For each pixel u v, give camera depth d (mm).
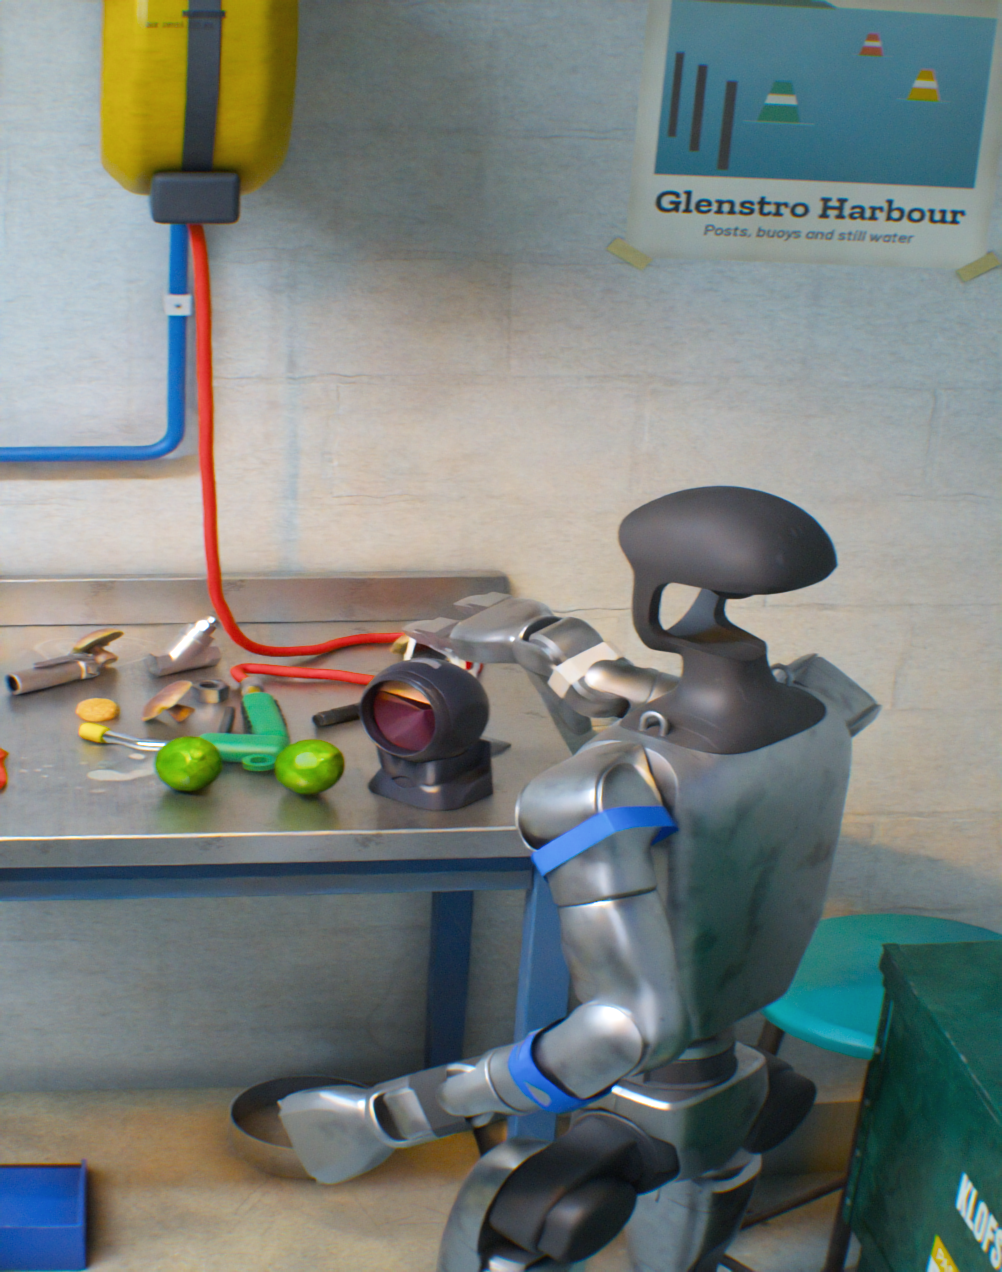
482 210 2338
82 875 1998
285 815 2015
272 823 1999
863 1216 1893
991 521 2572
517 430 2446
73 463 2392
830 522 2544
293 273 2338
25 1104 2663
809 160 2361
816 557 1644
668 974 1614
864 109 2345
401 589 2484
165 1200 2488
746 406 2471
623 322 2411
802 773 1722
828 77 2325
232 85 1900
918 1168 1767
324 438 2420
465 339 2395
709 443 2483
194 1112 2667
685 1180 2011
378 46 2249
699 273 2399
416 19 2243
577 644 2038
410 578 2480
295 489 2440
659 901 1630
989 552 2588
